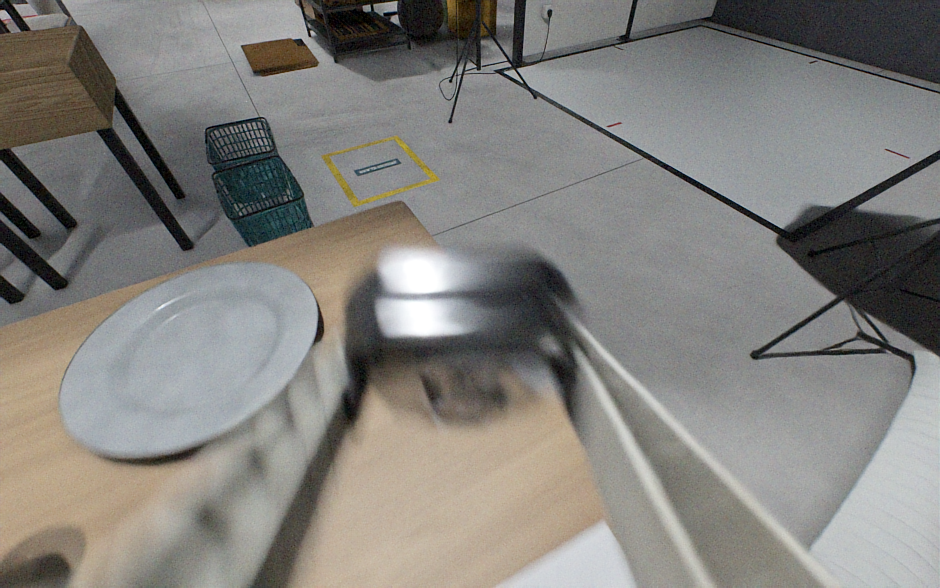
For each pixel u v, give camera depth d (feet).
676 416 4.022
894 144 7.803
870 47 10.690
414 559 1.118
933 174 7.072
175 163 7.491
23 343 1.632
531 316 0.250
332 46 10.899
